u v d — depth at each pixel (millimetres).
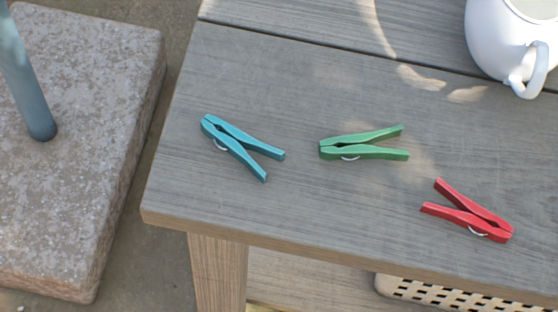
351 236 560
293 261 1003
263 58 614
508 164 590
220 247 686
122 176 1082
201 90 600
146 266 1113
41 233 1019
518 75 566
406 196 575
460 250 561
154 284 1104
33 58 1120
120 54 1131
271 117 594
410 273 566
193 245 696
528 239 567
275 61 614
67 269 1002
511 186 583
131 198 1152
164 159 576
